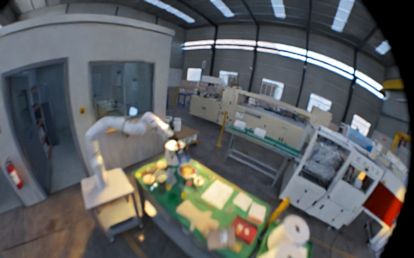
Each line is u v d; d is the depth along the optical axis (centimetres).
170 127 87.8
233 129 276.4
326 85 772.0
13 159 79.2
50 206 125.3
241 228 82.1
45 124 230.3
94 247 103.5
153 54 196.3
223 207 103.0
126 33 145.3
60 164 214.5
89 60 128.9
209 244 71.4
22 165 93.2
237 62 1423.1
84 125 162.5
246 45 1189.5
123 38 146.8
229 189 122.9
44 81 251.0
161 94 248.4
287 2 455.0
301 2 360.4
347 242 67.8
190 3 927.6
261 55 1184.2
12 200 86.8
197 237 78.0
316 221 139.5
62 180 179.7
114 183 111.4
